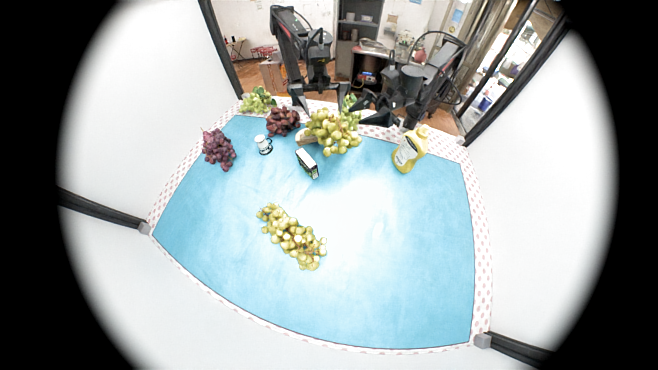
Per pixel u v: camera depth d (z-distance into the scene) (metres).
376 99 0.353
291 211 0.386
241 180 0.427
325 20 2.277
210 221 0.344
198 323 0.131
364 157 0.501
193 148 0.495
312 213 0.387
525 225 0.225
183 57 0.303
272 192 0.413
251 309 0.238
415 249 0.341
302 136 0.481
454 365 0.119
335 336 0.222
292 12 0.321
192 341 0.089
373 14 1.478
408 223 0.381
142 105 0.230
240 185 0.417
